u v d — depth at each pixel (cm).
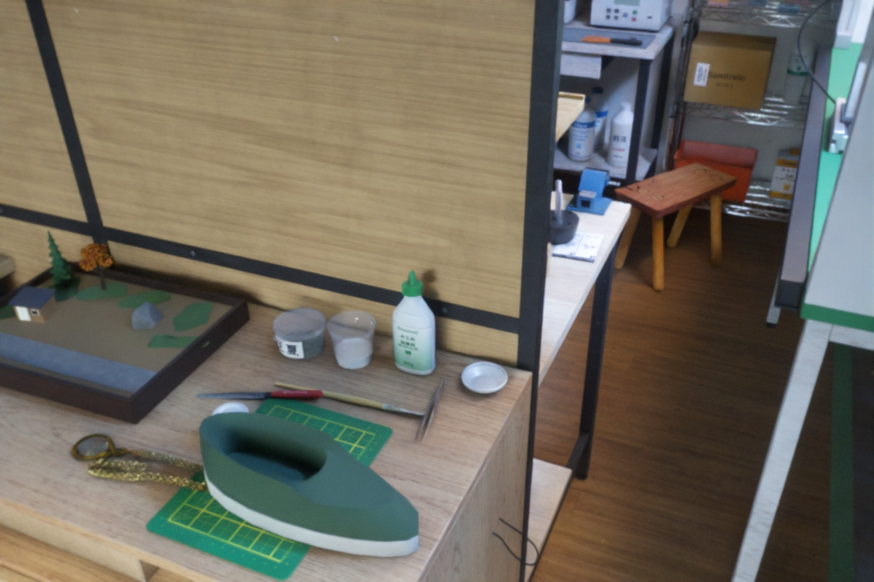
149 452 92.4
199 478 89.5
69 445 94.7
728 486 190.3
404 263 106.3
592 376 175.2
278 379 105.0
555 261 137.1
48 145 122.4
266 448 87.8
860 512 183.2
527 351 105.4
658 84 301.3
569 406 215.6
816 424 208.8
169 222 120.4
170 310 115.0
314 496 79.0
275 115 102.4
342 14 91.3
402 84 92.8
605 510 184.2
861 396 218.4
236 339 112.9
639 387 222.3
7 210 134.2
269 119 103.1
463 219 99.0
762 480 116.2
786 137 292.6
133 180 118.9
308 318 109.6
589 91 313.3
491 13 84.3
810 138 146.2
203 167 112.0
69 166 122.9
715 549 174.5
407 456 92.5
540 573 169.5
